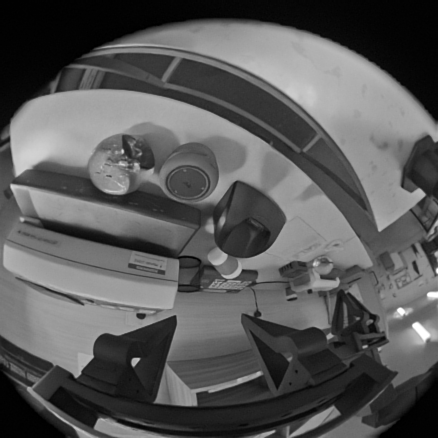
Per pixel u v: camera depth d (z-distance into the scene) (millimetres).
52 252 125
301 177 189
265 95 455
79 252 156
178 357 435
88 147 102
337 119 93
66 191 108
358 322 107
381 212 260
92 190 133
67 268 135
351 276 686
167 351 82
